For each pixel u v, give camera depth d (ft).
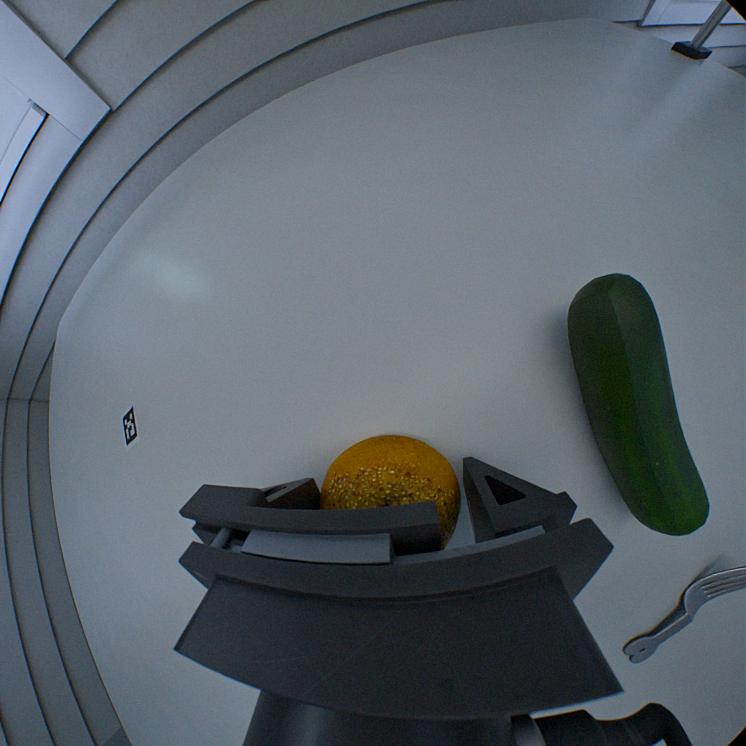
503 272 0.397
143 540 0.512
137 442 0.569
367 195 0.502
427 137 0.508
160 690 0.397
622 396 0.205
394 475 0.292
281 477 0.432
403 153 0.511
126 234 0.966
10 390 1.609
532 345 0.365
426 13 0.710
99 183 0.931
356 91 0.673
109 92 0.552
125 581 0.518
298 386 0.453
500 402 0.366
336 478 0.321
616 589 0.223
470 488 0.285
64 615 1.215
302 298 0.485
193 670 0.387
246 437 0.463
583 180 0.373
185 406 0.524
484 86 0.517
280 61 0.848
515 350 0.372
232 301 0.536
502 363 0.375
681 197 0.282
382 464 0.305
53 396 0.998
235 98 0.969
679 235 0.281
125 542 0.539
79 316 1.002
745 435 0.182
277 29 0.656
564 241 0.371
